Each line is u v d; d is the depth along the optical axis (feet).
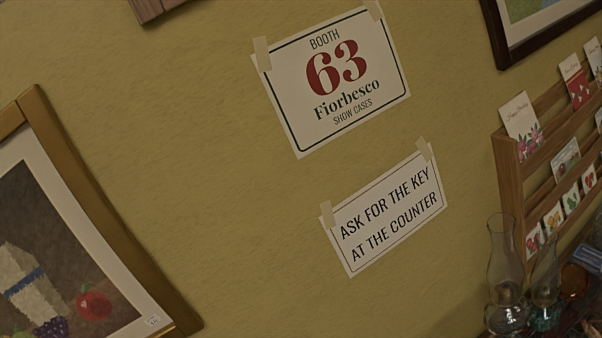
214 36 1.601
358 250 2.271
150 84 1.558
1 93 1.272
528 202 2.678
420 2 1.932
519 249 2.730
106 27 1.398
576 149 2.826
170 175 1.718
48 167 1.444
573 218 2.999
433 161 2.292
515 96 2.446
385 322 2.591
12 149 1.345
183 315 1.879
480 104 2.322
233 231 1.927
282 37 1.720
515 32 2.244
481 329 3.223
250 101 1.760
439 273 2.653
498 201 2.691
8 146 1.332
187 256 1.869
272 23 1.681
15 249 1.461
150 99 1.578
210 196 1.825
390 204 2.258
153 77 1.554
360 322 2.489
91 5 1.337
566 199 2.998
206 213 1.842
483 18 2.134
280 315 2.207
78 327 1.704
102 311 1.738
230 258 1.966
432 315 2.794
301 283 2.190
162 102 1.604
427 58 2.058
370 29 1.870
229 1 1.573
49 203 1.487
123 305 1.777
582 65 2.677
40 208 1.474
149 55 1.516
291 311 2.229
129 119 1.567
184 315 1.881
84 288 1.666
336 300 2.336
